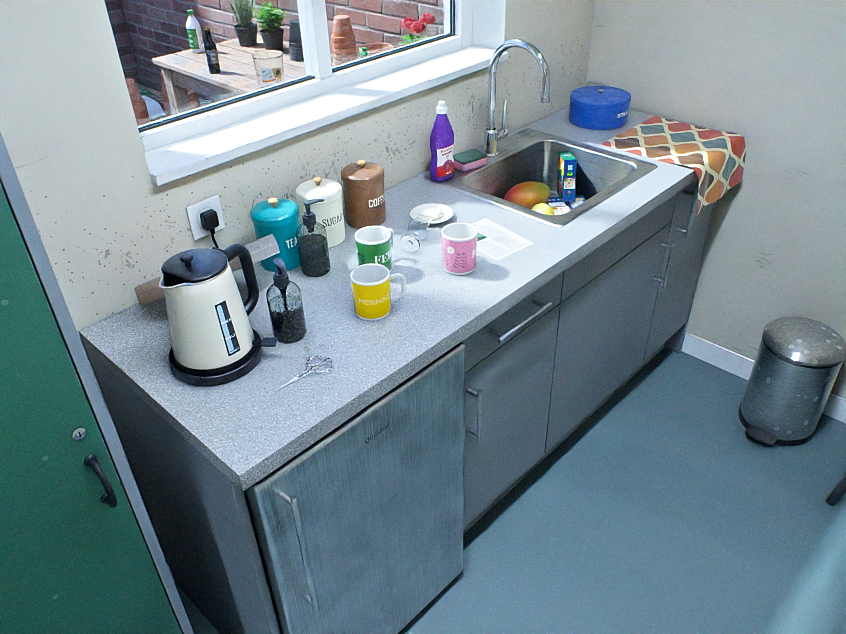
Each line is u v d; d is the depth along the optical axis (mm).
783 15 2046
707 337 2710
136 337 1476
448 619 1906
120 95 1385
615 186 1989
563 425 2206
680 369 2722
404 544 1663
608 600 1937
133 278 1561
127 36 4950
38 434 1041
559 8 2305
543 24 2276
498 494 2048
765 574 1986
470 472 1859
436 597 1961
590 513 2179
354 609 1610
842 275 2253
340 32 3153
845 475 2122
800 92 2105
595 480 2285
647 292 2286
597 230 1789
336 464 1340
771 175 2272
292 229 1626
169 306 1279
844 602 1908
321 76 1879
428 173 2095
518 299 1603
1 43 1203
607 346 2216
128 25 4893
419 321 1492
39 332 982
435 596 1910
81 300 1492
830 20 1970
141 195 1499
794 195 2249
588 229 1795
